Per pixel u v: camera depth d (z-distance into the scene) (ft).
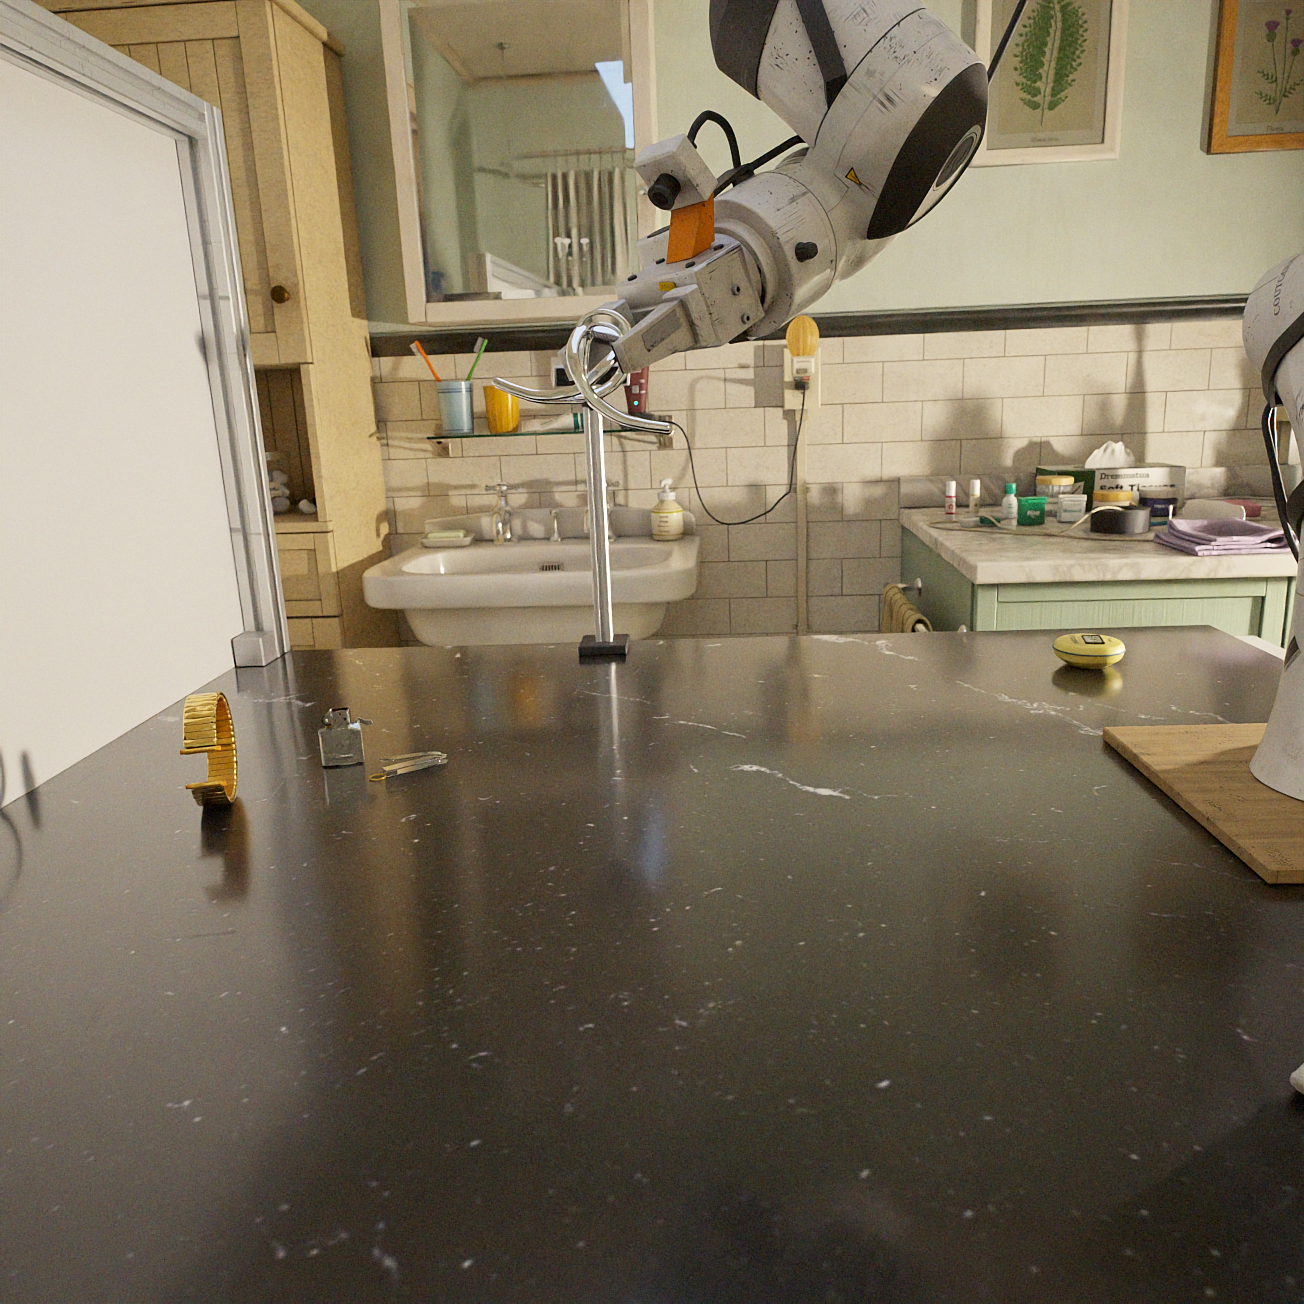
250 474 4.096
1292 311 2.349
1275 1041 1.612
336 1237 1.307
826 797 2.625
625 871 2.267
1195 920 1.973
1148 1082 1.531
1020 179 6.197
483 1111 1.526
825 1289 1.204
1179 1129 1.434
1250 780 2.524
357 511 6.334
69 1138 1.504
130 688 3.408
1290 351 2.364
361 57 6.289
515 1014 1.761
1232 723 3.047
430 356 6.666
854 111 1.916
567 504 6.841
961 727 3.106
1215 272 6.248
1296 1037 1.620
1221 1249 1.237
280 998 1.836
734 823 2.492
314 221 5.765
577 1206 1.341
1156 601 4.681
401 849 2.422
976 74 1.895
